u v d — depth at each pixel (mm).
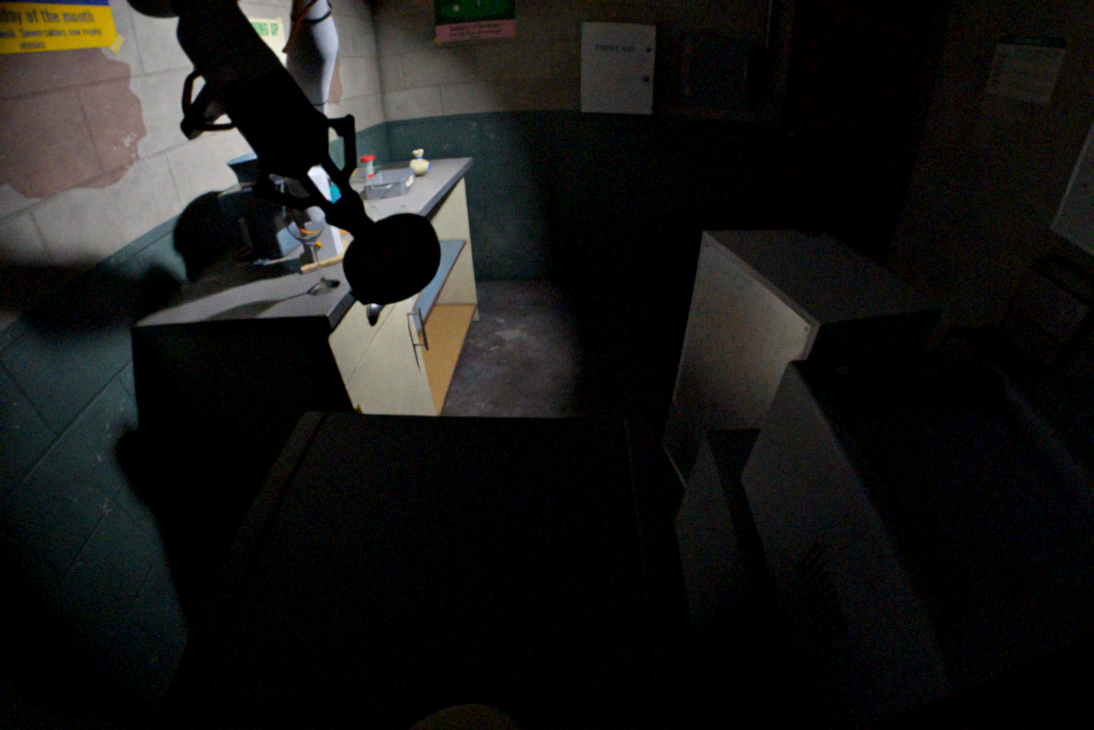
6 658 344
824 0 1594
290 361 803
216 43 254
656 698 271
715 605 611
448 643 306
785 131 2087
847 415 452
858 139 2057
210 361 806
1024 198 1330
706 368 1206
